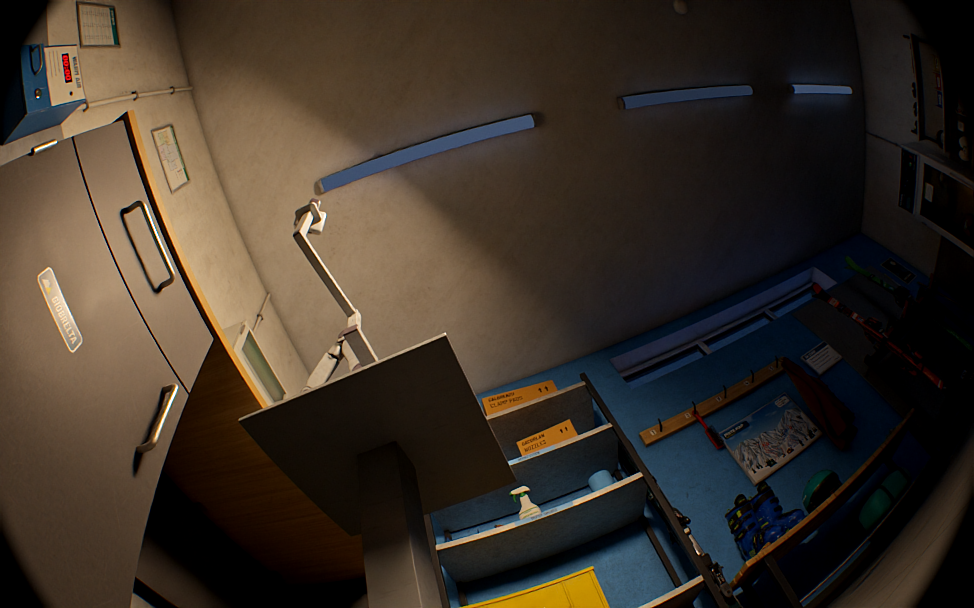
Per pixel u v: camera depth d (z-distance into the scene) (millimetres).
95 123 895
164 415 500
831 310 2675
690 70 2272
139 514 387
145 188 623
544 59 2117
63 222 367
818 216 3112
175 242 704
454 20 1920
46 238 326
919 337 1995
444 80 2080
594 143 2416
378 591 626
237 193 2094
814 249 3292
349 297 2551
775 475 1846
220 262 1871
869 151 2833
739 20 2112
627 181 2576
